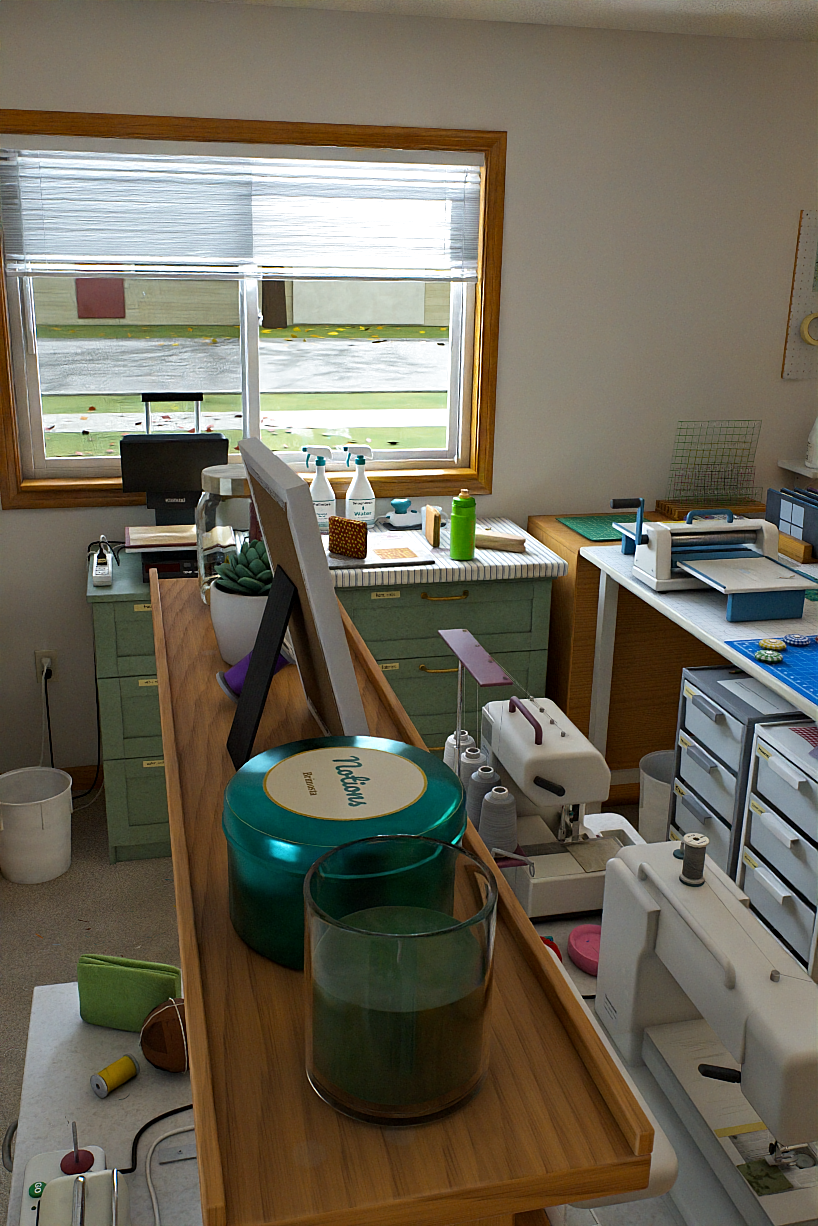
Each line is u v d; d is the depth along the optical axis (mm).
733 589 2787
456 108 3514
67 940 3065
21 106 3237
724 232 3836
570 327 3812
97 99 3276
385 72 3435
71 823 3671
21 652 3713
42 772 3445
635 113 3646
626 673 3711
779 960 1306
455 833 571
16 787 3431
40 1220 1114
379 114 3467
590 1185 450
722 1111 1355
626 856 1528
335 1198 429
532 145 3602
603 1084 480
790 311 3965
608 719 3749
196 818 706
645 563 3091
